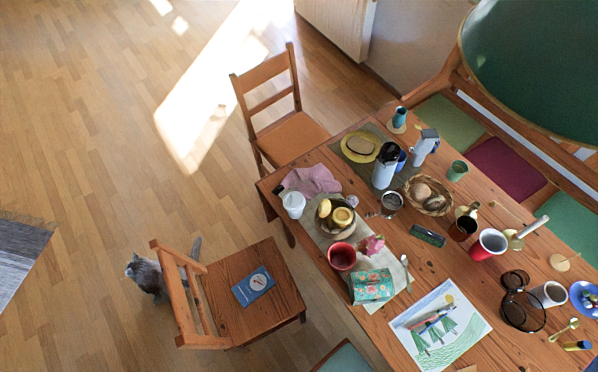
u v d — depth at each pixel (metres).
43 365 1.785
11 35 3.217
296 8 2.996
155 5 3.400
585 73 0.417
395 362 1.097
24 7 3.445
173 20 3.267
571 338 1.119
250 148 2.466
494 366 1.084
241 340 1.408
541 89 0.453
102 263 2.058
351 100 2.678
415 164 1.450
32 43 3.148
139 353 1.801
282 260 1.576
